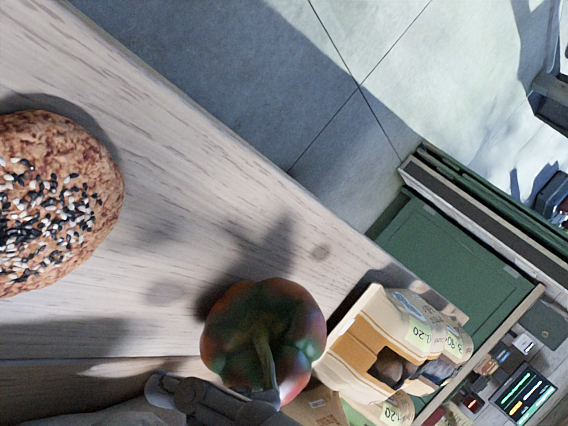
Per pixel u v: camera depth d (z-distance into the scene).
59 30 0.136
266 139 1.600
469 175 2.356
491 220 2.247
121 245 0.209
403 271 0.570
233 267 0.288
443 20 1.891
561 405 2.602
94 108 0.159
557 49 3.073
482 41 2.246
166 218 0.218
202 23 1.149
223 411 0.179
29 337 0.206
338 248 0.384
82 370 0.249
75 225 0.165
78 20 0.138
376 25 1.617
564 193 5.926
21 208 0.144
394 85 1.949
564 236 2.070
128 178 0.188
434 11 1.806
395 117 2.131
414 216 2.615
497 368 2.474
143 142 0.182
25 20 0.128
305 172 1.903
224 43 1.231
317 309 0.278
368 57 1.702
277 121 1.579
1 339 0.196
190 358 0.328
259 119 1.511
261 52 1.338
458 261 2.457
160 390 0.192
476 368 2.297
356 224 2.606
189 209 0.225
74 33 0.139
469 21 2.040
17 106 0.141
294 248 0.329
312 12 1.375
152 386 0.194
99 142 0.160
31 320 0.201
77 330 0.225
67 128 0.147
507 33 2.381
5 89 0.136
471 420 2.578
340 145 1.956
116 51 0.152
